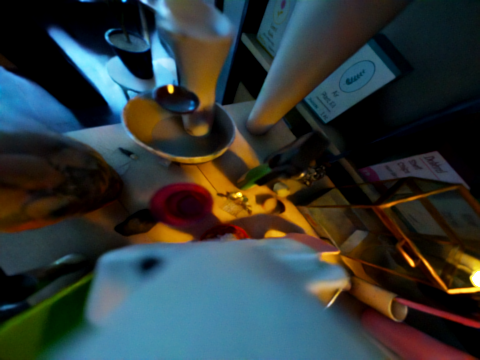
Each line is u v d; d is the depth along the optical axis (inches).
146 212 8.86
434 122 9.34
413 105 14.97
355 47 6.36
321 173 12.90
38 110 33.43
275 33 14.21
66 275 8.02
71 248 8.37
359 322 12.99
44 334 5.82
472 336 18.41
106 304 3.28
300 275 3.68
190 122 9.39
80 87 32.21
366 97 12.06
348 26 5.48
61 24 40.32
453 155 11.18
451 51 11.76
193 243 6.01
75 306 7.36
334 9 5.18
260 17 14.94
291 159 4.84
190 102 7.32
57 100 35.17
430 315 15.99
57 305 6.85
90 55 40.59
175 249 4.05
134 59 21.04
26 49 23.90
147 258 2.36
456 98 12.86
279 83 8.66
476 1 10.03
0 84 32.48
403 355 10.04
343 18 5.30
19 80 33.80
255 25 15.49
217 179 12.30
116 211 9.50
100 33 43.28
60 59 26.65
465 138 13.78
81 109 36.34
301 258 4.26
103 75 40.27
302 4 5.71
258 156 14.28
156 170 10.94
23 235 7.90
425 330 15.19
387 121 17.22
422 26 12.05
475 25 10.51
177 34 4.25
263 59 15.63
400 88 14.94
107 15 45.62
